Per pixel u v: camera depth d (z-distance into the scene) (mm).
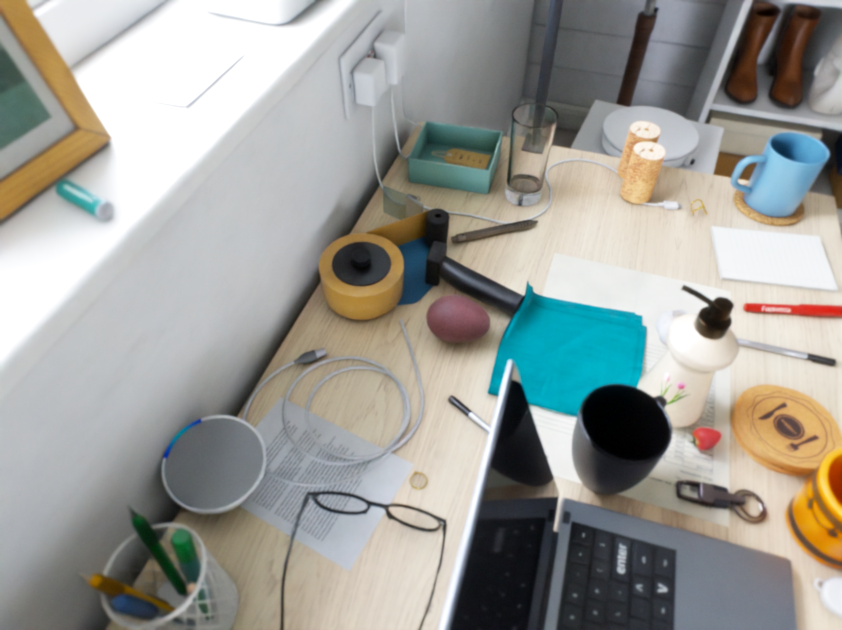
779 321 773
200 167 487
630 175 897
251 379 739
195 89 548
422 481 635
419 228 846
